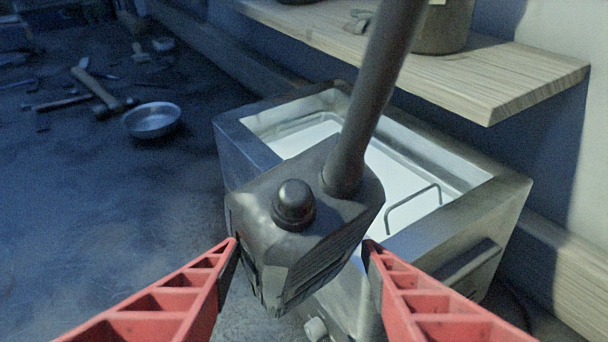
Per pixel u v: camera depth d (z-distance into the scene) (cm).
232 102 91.7
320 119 51.9
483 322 10.5
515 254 46.1
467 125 50.2
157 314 10.6
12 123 87.3
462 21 36.7
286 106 49.1
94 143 79.1
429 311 12.1
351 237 17.6
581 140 39.1
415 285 13.6
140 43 129.6
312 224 14.5
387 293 12.5
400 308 11.0
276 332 44.3
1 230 59.5
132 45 125.6
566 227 43.8
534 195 45.8
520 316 44.8
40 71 112.4
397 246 29.2
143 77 106.0
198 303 11.2
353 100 11.0
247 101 91.9
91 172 70.9
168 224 59.2
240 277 50.7
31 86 102.2
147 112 83.3
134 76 106.8
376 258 14.9
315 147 16.4
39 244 56.8
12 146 79.3
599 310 39.7
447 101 33.0
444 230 30.3
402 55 9.1
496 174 35.7
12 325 46.3
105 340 10.5
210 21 113.9
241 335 44.1
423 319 10.5
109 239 57.1
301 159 15.9
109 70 111.0
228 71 104.6
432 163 41.6
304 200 13.2
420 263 29.0
